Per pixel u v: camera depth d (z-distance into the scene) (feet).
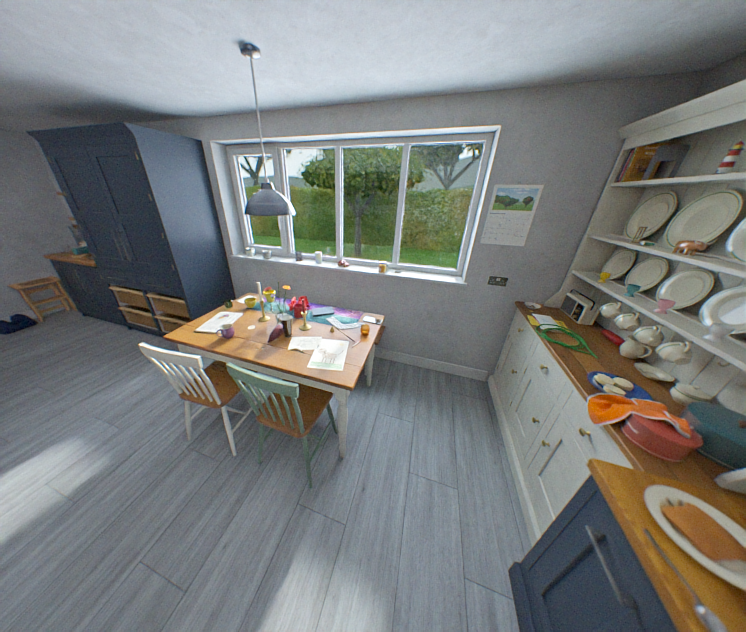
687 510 1.982
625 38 3.204
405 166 6.385
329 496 4.572
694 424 2.592
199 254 7.856
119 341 9.083
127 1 2.776
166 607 3.312
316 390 5.145
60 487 4.612
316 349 4.907
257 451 5.337
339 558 3.796
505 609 3.361
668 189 4.110
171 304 8.188
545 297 6.048
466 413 6.400
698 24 2.922
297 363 4.494
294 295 8.663
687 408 2.716
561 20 2.910
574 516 2.663
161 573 3.605
